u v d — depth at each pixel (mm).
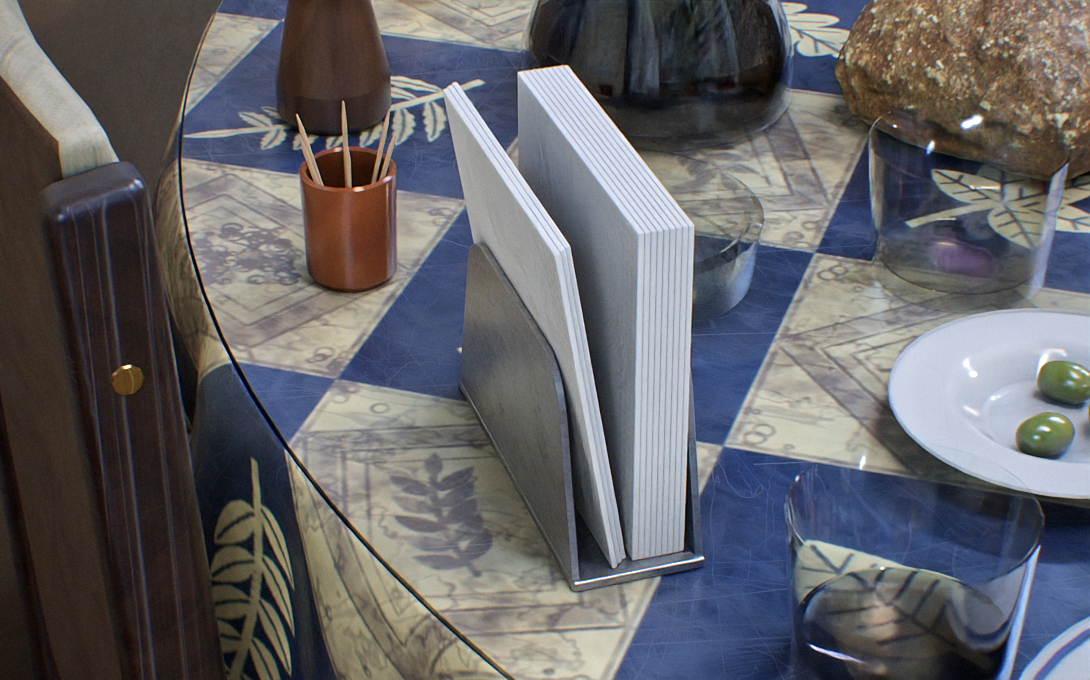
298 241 1058
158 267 795
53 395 940
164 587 852
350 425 935
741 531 875
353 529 880
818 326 996
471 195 891
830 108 1167
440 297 1017
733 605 838
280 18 1258
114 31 1758
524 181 821
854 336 989
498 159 835
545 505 861
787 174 1109
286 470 920
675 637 824
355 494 896
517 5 1271
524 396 864
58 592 1056
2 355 1036
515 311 857
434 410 943
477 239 908
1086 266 1037
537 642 822
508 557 862
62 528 992
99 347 796
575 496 875
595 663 812
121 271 786
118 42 1766
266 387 958
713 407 945
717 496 894
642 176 821
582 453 837
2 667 1798
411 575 854
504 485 900
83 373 800
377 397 951
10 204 883
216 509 977
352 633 879
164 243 1098
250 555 967
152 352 805
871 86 1121
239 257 1046
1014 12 1087
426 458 915
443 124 1154
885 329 994
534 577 852
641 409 822
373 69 1136
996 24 1086
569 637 824
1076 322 967
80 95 1735
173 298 1092
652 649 818
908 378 932
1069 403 932
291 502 917
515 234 832
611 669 809
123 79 1783
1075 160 1083
